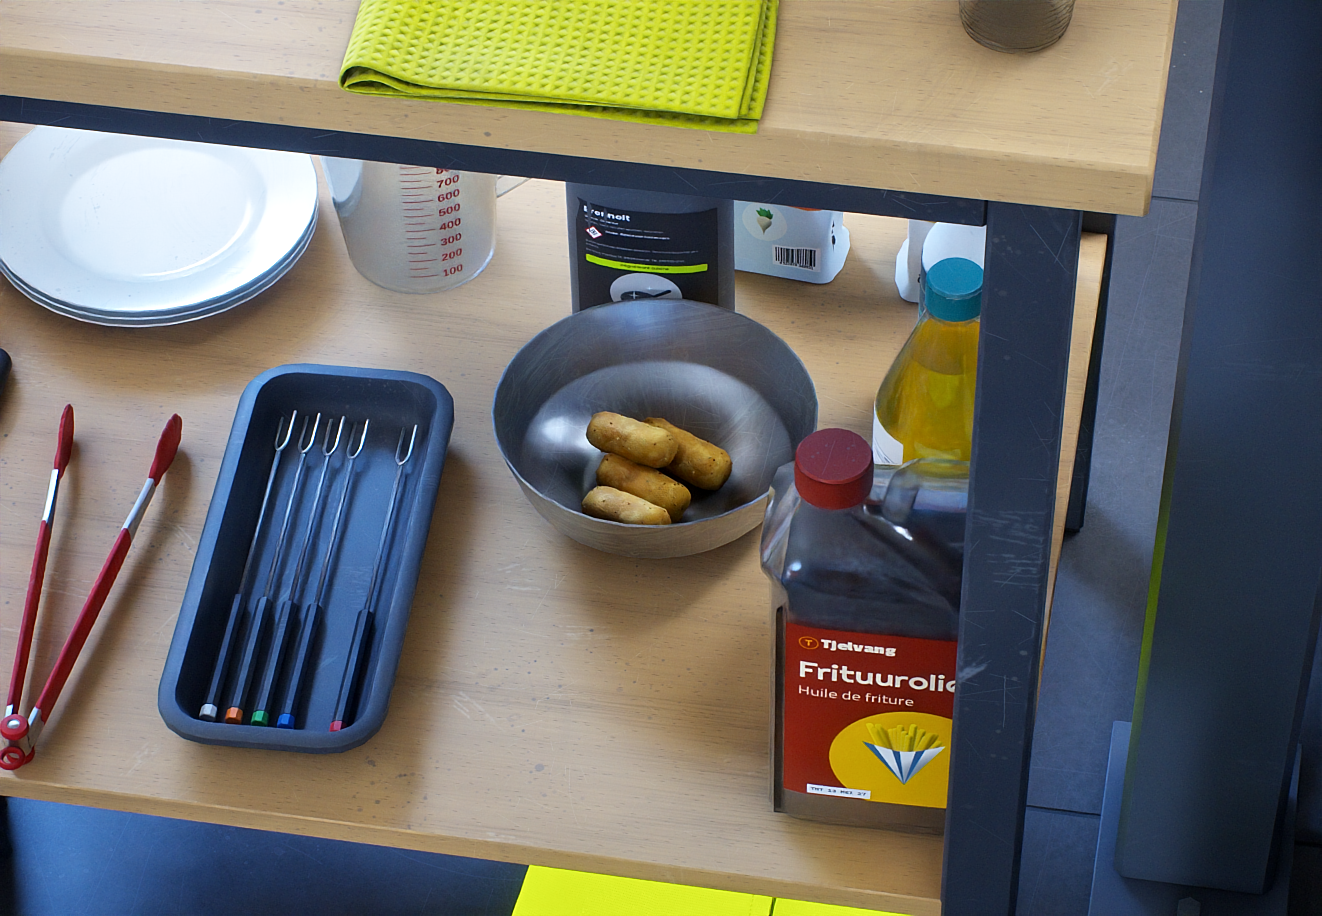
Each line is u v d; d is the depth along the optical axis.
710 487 2.256
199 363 2.358
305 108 1.651
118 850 2.473
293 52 1.652
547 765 2.137
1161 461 2.691
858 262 2.408
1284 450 2.102
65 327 2.381
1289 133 1.926
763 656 2.188
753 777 2.128
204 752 2.148
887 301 2.384
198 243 2.405
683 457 2.256
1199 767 2.328
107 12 1.673
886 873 2.081
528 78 1.626
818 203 1.688
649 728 2.154
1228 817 2.361
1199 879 2.415
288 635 2.193
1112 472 2.685
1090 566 2.625
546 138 1.639
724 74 1.626
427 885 2.449
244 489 2.263
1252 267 2.001
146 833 2.482
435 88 1.626
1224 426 2.096
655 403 2.304
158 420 2.325
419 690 2.176
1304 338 2.034
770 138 1.616
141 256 2.398
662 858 2.091
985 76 1.633
